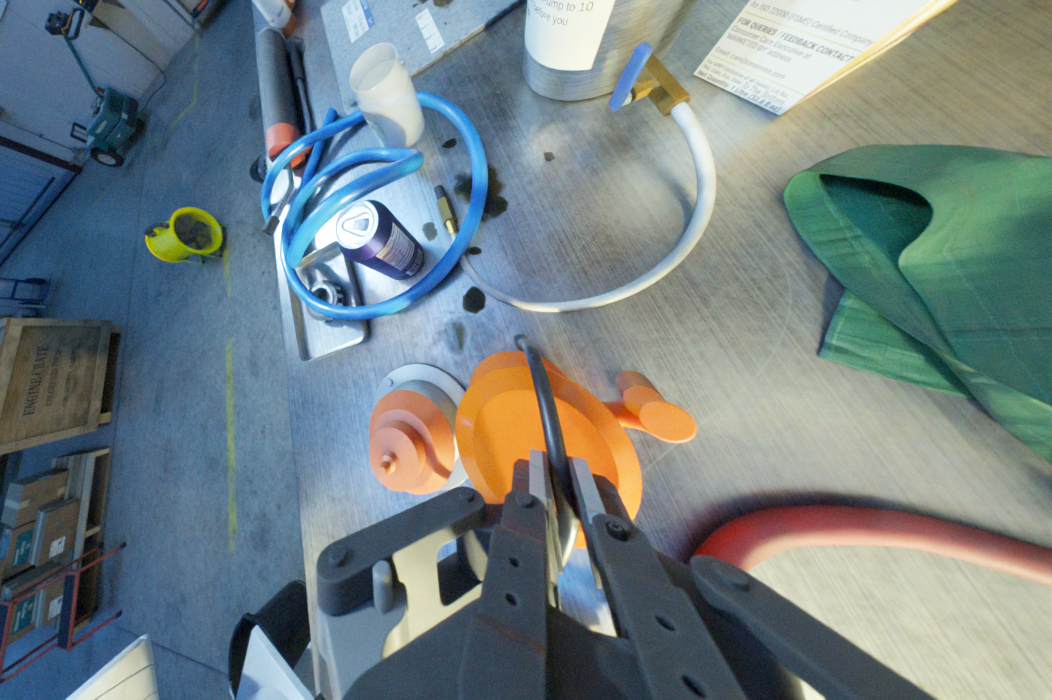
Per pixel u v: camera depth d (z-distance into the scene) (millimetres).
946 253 149
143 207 3111
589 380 214
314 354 350
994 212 140
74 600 1665
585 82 240
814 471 158
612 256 224
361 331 324
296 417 345
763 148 195
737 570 56
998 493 132
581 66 227
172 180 2874
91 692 293
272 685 399
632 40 202
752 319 181
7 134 4133
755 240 187
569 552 101
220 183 2363
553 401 117
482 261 274
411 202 329
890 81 174
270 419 1525
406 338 295
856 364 157
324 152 427
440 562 84
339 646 55
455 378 262
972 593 130
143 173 3345
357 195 216
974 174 139
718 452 176
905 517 136
